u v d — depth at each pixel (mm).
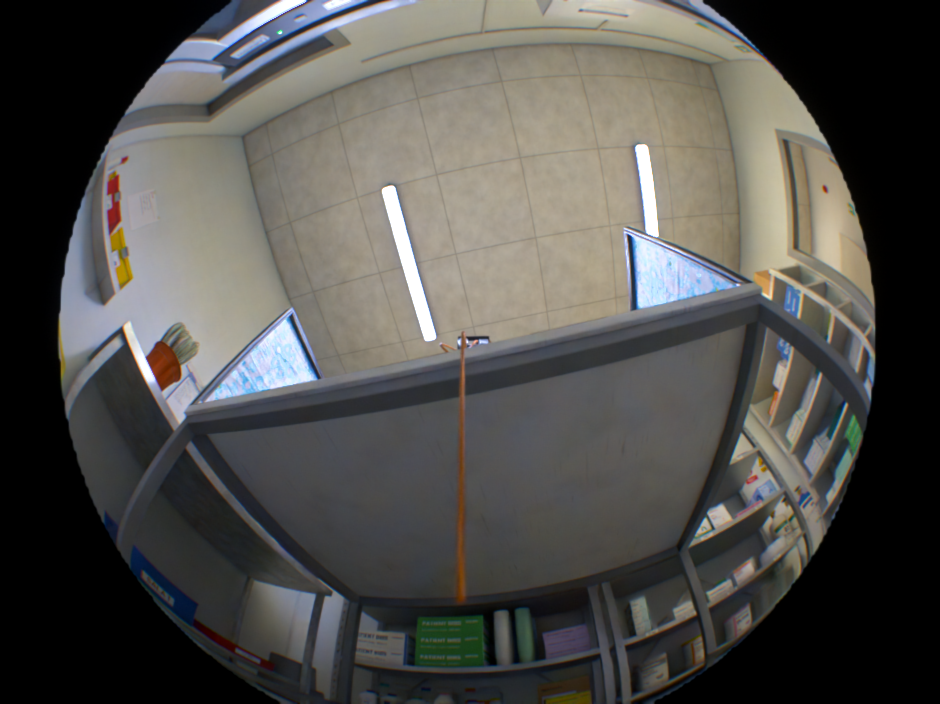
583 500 681
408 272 2430
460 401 365
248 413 531
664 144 2028
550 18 1276
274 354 1031
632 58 1708
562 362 478
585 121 2001
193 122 1182
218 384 715
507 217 2338
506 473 629
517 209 2311
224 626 829
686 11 270
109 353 516
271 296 2343
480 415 563
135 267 1019
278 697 410
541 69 1830
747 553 1138
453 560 799
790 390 1621
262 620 1159
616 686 762
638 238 995
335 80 1700
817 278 1353
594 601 1035
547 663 817
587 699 590
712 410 579
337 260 2458
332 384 537
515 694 906
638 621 880
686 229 2328
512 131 2058
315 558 839
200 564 974
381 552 786
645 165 2051
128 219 920
